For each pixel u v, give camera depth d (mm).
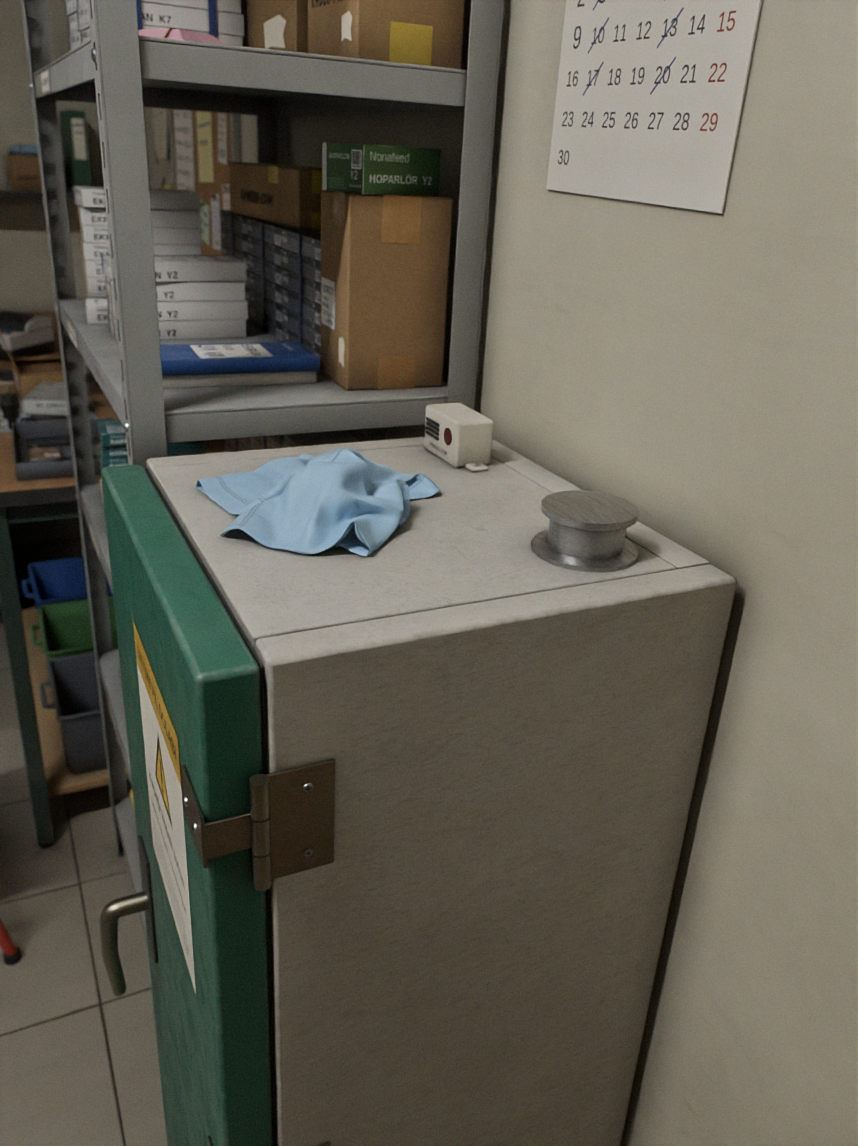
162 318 1294
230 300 1325
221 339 1330
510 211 1000
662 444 823
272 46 1174
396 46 952
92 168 2957
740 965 822
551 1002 860
